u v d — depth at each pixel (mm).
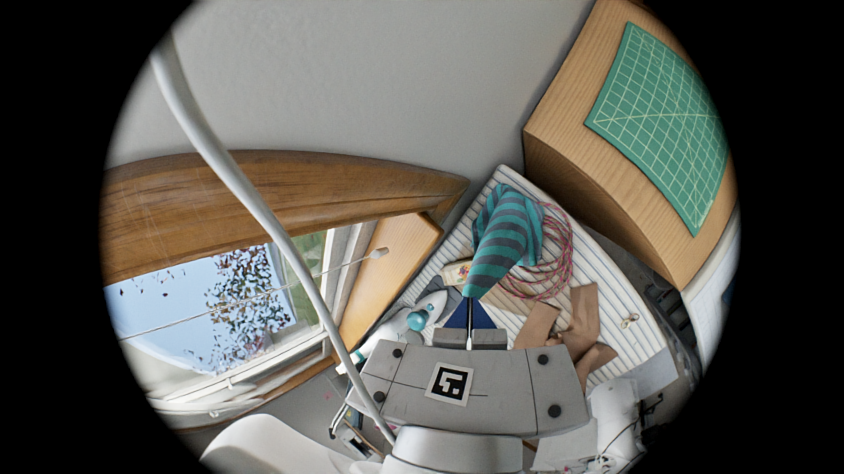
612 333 171
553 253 246
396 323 435
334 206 97
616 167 153
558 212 232
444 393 58
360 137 89
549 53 135
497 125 201
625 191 150
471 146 195
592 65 121
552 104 193
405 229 235
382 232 267
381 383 66
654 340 99
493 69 111
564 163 234
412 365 76
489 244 178
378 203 129
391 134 104
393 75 71
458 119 138
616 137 136
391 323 431
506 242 176
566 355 56
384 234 265
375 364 78
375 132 94
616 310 170
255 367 315
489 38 79
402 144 118
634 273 553
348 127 79
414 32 55
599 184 179
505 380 57
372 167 96
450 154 175
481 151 227
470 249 348
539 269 266
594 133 164
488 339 84
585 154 183
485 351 76
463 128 154
